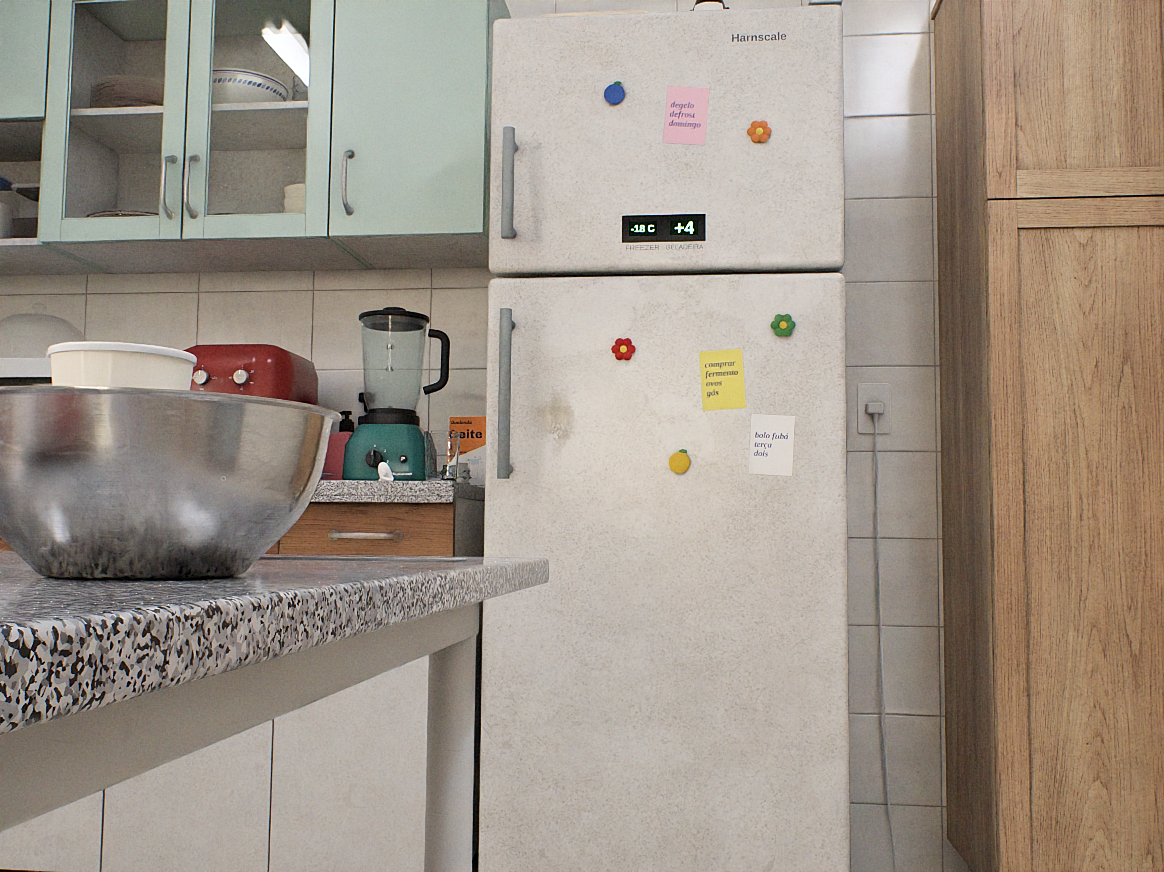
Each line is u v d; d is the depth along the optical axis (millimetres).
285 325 2866
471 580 664
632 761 1989
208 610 319
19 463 421
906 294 2692
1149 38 2212
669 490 2021
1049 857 2109
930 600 2628
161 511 430
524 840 1999
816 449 1997
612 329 2057
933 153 2713
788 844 1947
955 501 2491
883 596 2641
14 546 452
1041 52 2234
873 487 2664
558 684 2015
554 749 2006
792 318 2021
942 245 2634
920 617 2627
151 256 2740
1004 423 2176
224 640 328
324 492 2218
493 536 2051
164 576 451
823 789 1947
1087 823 2107
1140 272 2178
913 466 2657
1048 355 2185
